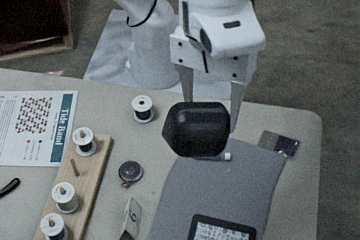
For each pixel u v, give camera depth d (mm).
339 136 1919
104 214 1073
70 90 1314
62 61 2441
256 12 2422
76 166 1102
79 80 1334
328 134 1933
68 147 1177
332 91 2055
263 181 1054
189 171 1100
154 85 1447
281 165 1071
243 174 1073
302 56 2199
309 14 2352
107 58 1567
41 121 1264
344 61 2142
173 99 1238
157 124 1199
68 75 2374
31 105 1304
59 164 1172
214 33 638
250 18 648
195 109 782
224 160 1102
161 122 1200
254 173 1070
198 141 777
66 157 1160
